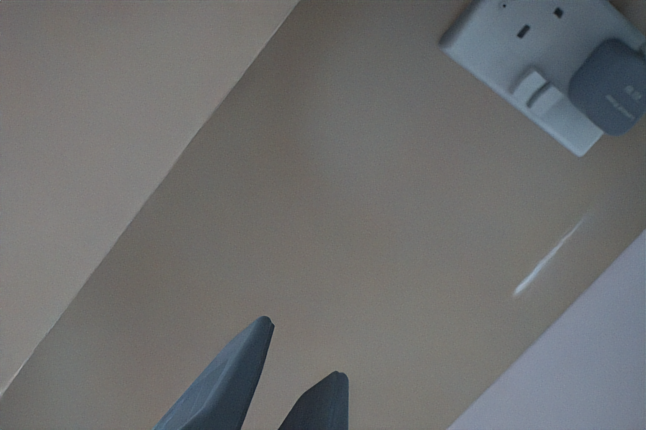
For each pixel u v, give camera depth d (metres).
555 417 0.838
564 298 0.746
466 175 0.655
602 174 0.680
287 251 0.660
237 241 0.647
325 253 0.668
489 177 0.660
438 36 0.587
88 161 0.429
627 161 0.678
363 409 0.770
